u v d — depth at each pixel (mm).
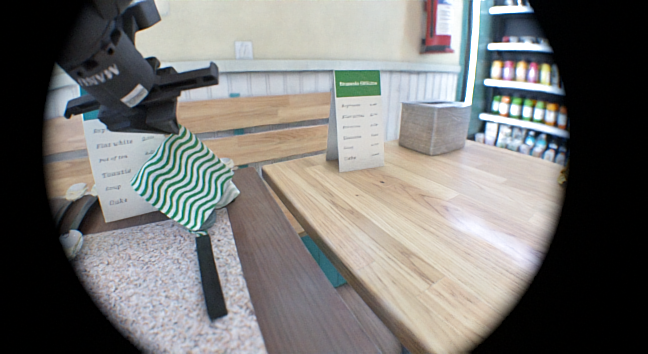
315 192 382
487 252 230
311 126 1118
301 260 240
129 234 272
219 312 171
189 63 830
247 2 881
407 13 1249
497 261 215
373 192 377
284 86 1042
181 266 227
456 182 399
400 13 1227
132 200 313
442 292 190
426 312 173
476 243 247
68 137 695
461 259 226
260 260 240
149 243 258
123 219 306
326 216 316
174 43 807
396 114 1407
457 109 529
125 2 146
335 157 525
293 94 1054
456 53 1532
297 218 346
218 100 916
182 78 205
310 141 1125
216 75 213
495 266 209
